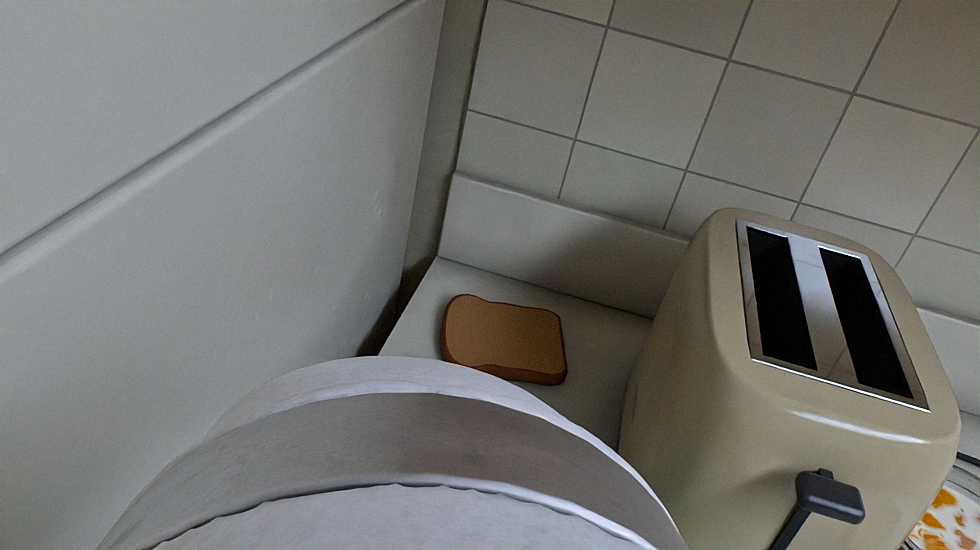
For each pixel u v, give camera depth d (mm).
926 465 402
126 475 334
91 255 261
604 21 643
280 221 422
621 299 775
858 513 384
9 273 226
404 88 592
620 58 656
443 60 700
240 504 62
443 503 59
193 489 69
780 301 538
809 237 577
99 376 289
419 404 78
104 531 329
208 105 308
